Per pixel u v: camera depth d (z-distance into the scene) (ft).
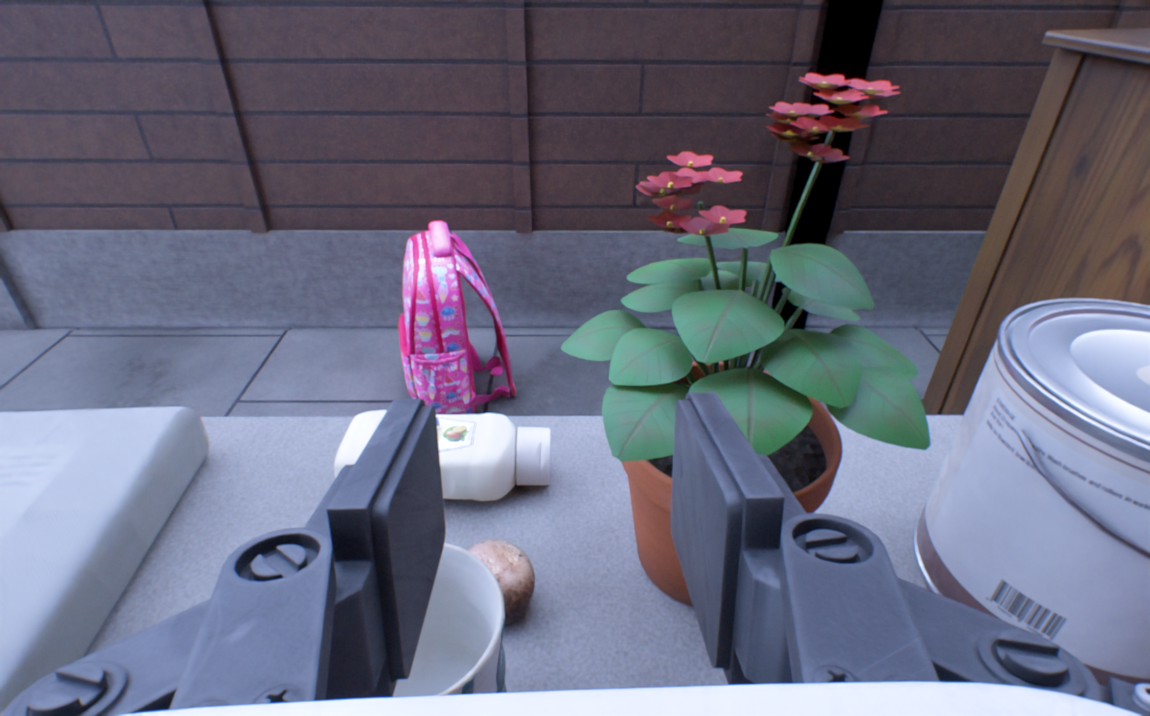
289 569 0.250
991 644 0.225
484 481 1.419
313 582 0.235
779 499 0.274
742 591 0.282
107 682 0.214
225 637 0.209
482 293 4.432
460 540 1.406
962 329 4.157
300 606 0.223
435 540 0.382
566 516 1.465
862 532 0.263
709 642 0.318
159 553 1.372
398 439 0.329
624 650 1.193
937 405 4.452
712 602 0.310
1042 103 3.440
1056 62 3.338
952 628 0.235
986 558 1.151
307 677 0.193
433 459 0.381
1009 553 1.106
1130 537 0.950
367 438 1.448
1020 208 3.644
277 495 1.515
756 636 0.271
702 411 0.360
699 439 0.336
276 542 0.264
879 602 0.223
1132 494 0.924
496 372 5.370
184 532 1.420
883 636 0.207
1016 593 1.115
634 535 1.420
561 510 1.480
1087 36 3.090
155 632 0.237
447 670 1.104
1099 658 1.068
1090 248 3.280
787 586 0.235
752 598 0.267
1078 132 3.280
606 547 1.392
